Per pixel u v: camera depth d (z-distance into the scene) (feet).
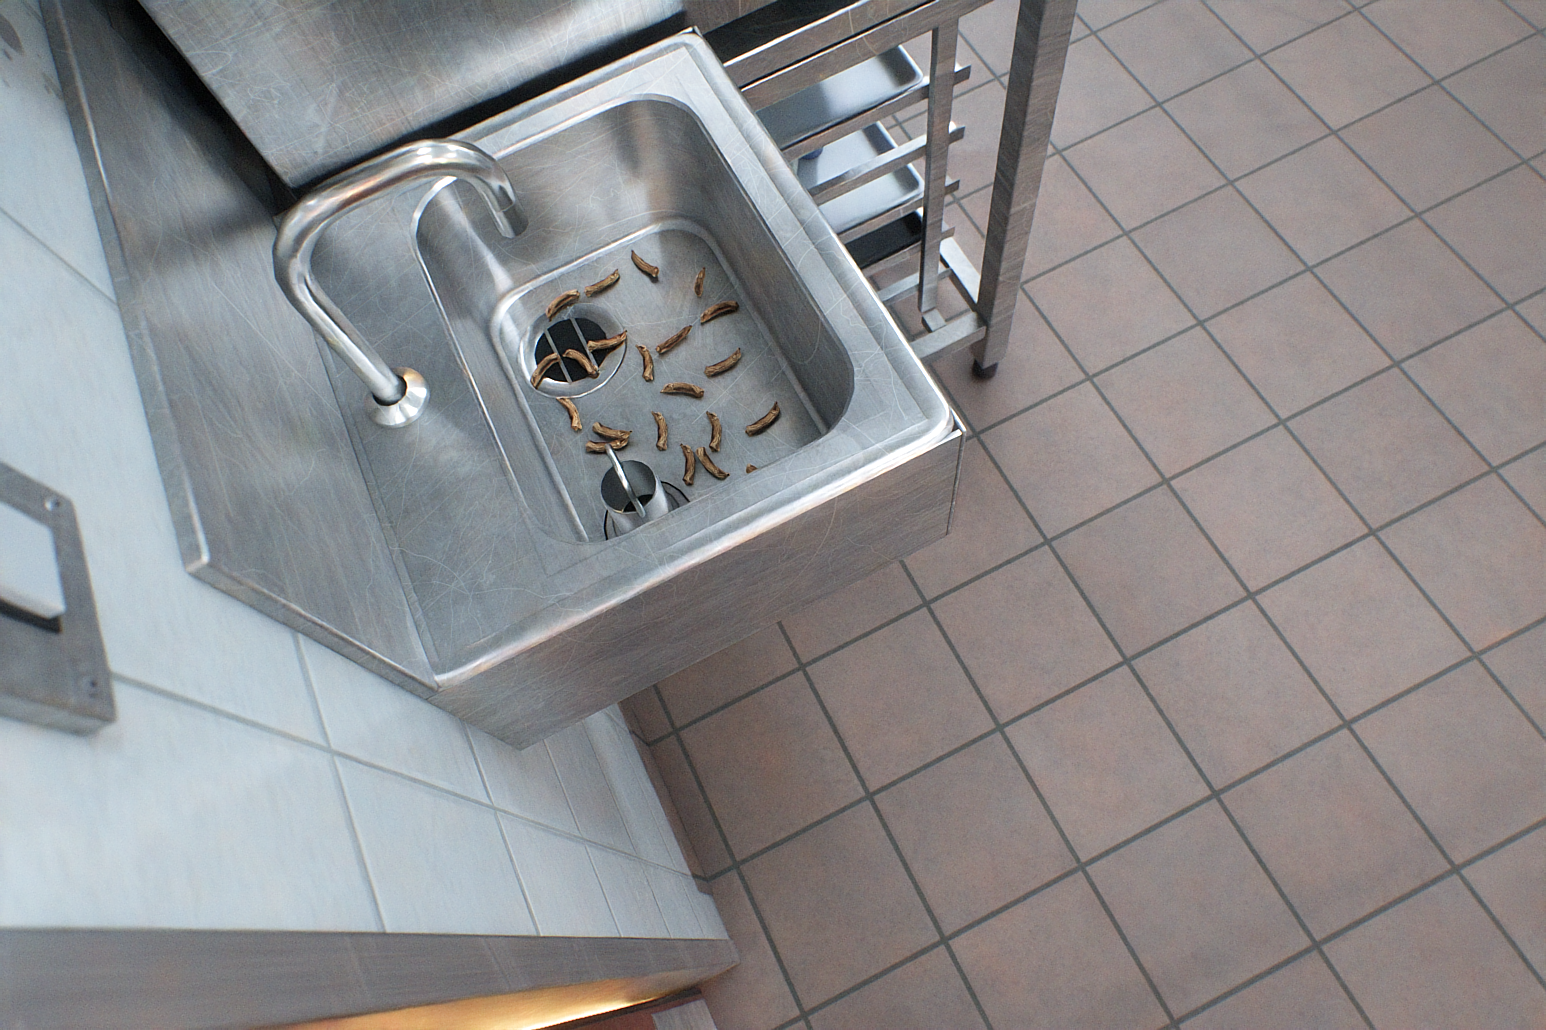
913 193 4.105
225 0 2.029
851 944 4.260
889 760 4.534
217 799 1.097
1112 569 4.749
